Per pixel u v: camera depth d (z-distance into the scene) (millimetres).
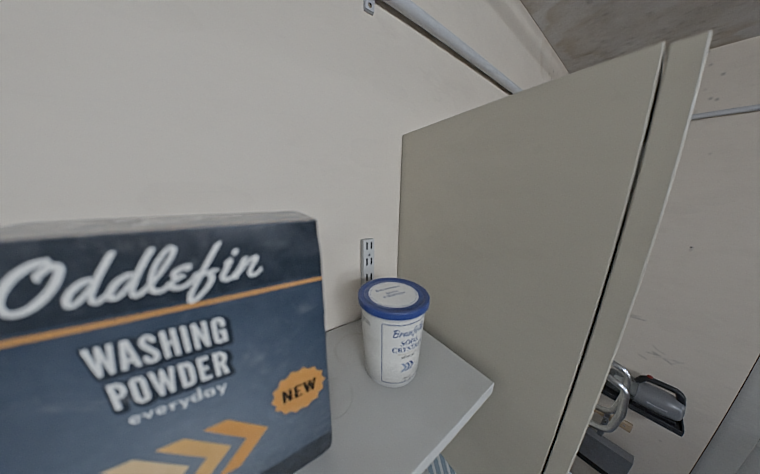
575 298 188
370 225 365
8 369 75
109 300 88
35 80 145
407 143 357
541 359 217
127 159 184
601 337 176
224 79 213
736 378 650
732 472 745
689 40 121
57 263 78
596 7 516
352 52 287
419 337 242
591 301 178
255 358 129
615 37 613
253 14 216
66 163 163
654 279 798
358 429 201
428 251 344
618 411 335
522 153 212
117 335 92
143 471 107
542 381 218
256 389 133
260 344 129
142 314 95
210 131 215
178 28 186
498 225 242
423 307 224
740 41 578
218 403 122
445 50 390
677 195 728
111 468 99
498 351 258
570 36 621
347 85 292
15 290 73
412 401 229
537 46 609
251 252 117
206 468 125
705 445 712
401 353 231
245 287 118
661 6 496
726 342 664
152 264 94
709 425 703
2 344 73
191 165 212
